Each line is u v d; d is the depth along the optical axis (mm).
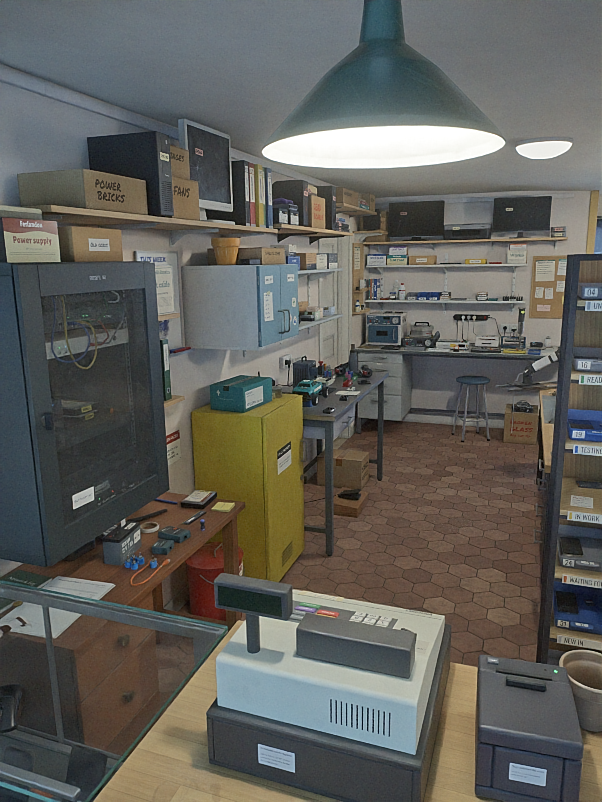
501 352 5753
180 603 3191
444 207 5987
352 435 6296
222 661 974
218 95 2354
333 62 1982
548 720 917
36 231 1641
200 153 2717
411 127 906
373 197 5629
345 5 1539
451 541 3909
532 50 1898
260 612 959
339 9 1563
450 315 6409
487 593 3297
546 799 904
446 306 6404
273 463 3158
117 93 2304
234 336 2996
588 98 2488
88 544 2205
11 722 1080
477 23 1671
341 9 1563
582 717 1054
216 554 3022
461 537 3962
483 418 6078
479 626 3003
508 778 912
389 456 5608
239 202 3042
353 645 938
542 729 899
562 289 5988
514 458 5505
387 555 3737
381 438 4908
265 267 2944
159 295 2443
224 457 3149
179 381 3072
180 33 1710
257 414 3081
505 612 3118
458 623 3031
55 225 1704
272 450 3134
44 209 1781
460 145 887
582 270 2205
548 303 6058
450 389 6571
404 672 918
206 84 2206
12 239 1569
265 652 989
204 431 3156
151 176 2234
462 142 880
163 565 2095
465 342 5921
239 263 2927
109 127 2453
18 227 1584
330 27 1683
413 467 5302
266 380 3298
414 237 6169
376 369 6081
